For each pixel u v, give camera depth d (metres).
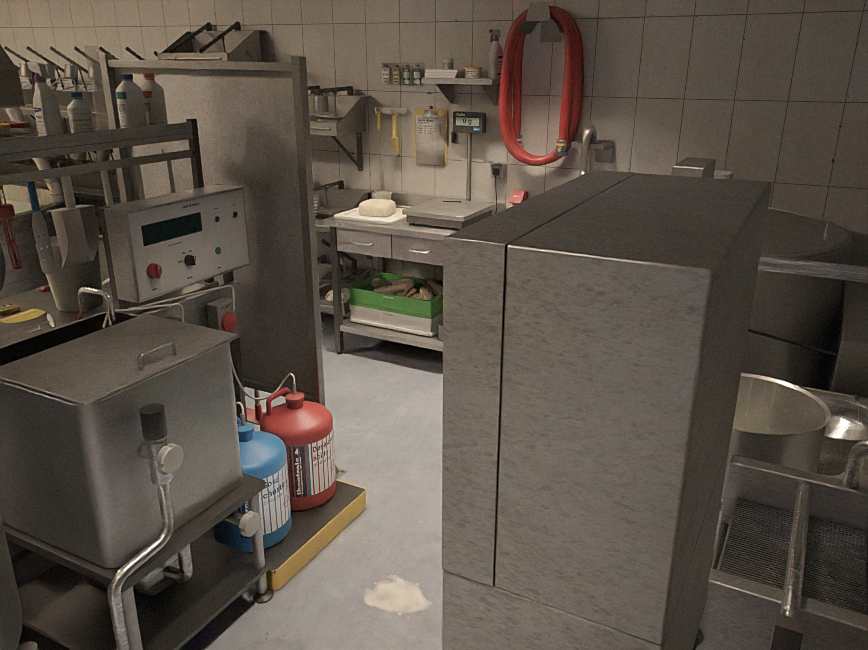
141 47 5.517
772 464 1.598
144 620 2.332
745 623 1.298
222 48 5.066
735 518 1.548
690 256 0.593
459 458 0.725
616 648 0.706
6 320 2.671
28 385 1.945
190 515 2.257
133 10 5.444
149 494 2.095
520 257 0.628
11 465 2.117
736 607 1.296
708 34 3.717
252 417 3.486
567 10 4.000
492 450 0.703
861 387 2.860
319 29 4.757
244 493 2.399
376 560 2.812
